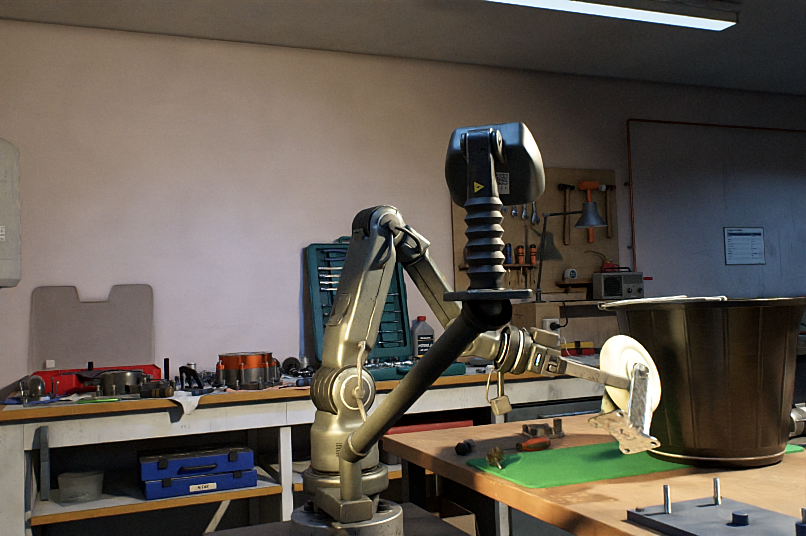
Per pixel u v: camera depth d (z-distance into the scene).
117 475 3.060
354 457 0.896
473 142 0.673
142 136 3.340
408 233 1.059
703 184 4.516
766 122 4.732
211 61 3.472
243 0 3.053
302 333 3.557
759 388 1.223
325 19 3.284
